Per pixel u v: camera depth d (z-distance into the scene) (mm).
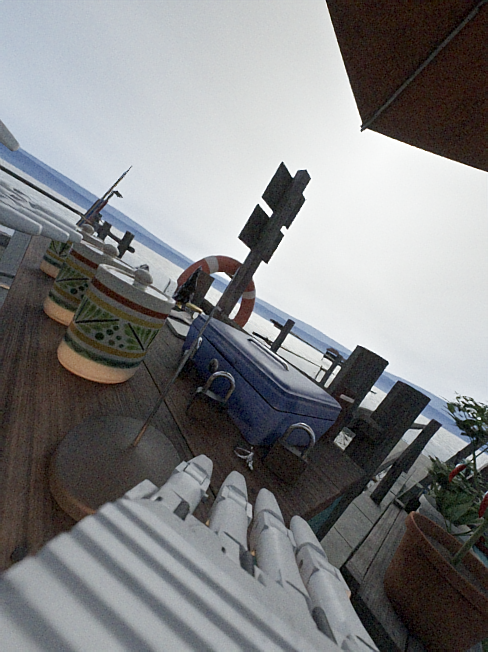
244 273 1372
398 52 841
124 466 135
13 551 92
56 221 183
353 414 536
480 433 643
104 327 199
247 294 1581
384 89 954
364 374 520
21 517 102
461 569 556
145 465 143
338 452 403
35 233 151
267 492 129
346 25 810
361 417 568
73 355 202
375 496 2007
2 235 3115
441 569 498
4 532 95
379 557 693
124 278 218
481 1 688
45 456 131
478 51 763
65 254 395
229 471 205
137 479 134
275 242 1495
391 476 1979
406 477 3203
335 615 64
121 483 128
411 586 537
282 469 236
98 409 185
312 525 344
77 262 262
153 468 146
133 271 296
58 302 268
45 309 273
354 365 535
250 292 1572
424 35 787
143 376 270
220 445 232
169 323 542
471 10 716
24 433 136
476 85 816
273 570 66
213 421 253
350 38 837
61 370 202
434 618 497
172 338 471
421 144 1026
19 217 144
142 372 277
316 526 373
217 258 1332
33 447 132
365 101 1009
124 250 2221
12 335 209
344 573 560
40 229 152
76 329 202
